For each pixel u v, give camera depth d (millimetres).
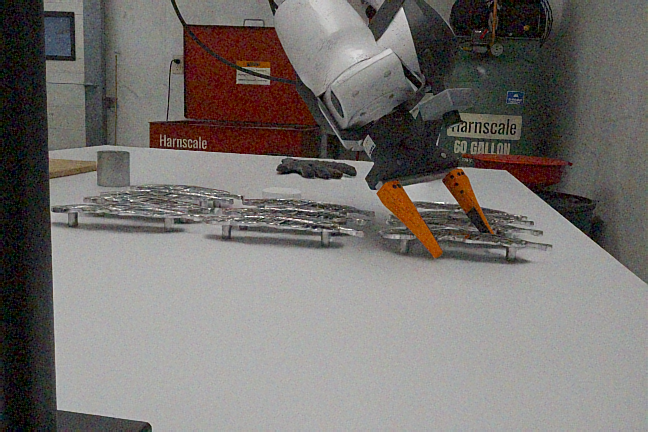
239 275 468
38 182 184
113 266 476
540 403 283
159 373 295
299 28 617
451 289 458
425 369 314
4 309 186
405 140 576
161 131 3125
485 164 2205
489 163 2187
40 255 188
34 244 186
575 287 480
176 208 643
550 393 294
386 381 298
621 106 2152
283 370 305
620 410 280
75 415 229
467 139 2841
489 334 369
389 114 582
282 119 3546
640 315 419
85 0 3590
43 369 194
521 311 415
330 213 631
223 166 1240
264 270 485
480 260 553
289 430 249
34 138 181
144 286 429
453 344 350
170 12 3581
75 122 3732
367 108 572
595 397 292
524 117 2820
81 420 226
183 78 3635
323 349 334
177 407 263
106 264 481
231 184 978
